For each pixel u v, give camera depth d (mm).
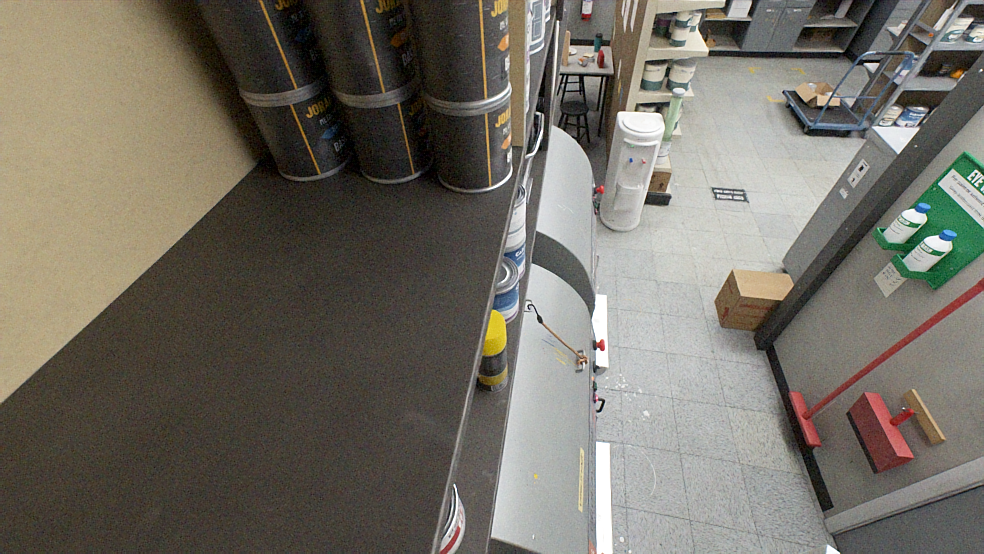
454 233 494
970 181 1473
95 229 415
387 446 324
